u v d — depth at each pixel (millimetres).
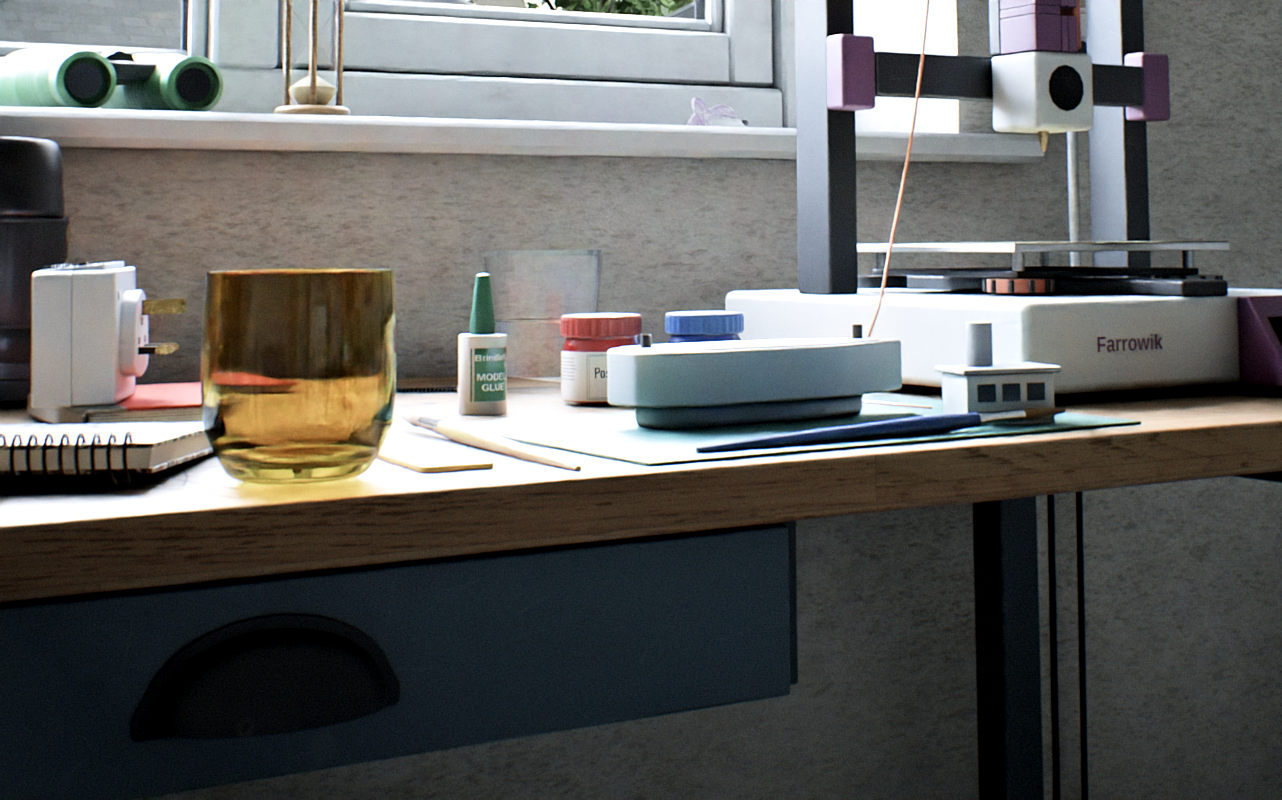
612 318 1118
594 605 788
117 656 686
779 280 1570
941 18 1712
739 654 822
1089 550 1718
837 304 1240
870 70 1259
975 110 1695
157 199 1309
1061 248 1193
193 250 1318
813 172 1277
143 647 691
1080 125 1284
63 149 1279
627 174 1504
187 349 1310
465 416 1062
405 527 738
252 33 1562
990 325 975
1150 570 1754
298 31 1596
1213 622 1789
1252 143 1876
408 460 821
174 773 693
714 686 814
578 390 1116
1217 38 1864
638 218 1505
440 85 1646
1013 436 924
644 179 1512
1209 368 1148
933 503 872
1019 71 1283
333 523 723
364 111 1607
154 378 1296
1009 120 1289
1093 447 925
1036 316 1081
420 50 1652
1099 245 1210
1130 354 1116
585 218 1481
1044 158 1733
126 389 1004
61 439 744
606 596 791
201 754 699
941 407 1064
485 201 1438
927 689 1610
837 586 1572
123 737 685
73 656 678
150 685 690
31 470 749
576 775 1433
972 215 1683
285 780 1318
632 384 946
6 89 1358
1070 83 1281
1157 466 946
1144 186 1410
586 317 1118
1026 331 1078
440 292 1412
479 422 1002
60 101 1289
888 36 1782
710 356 951
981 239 1685
